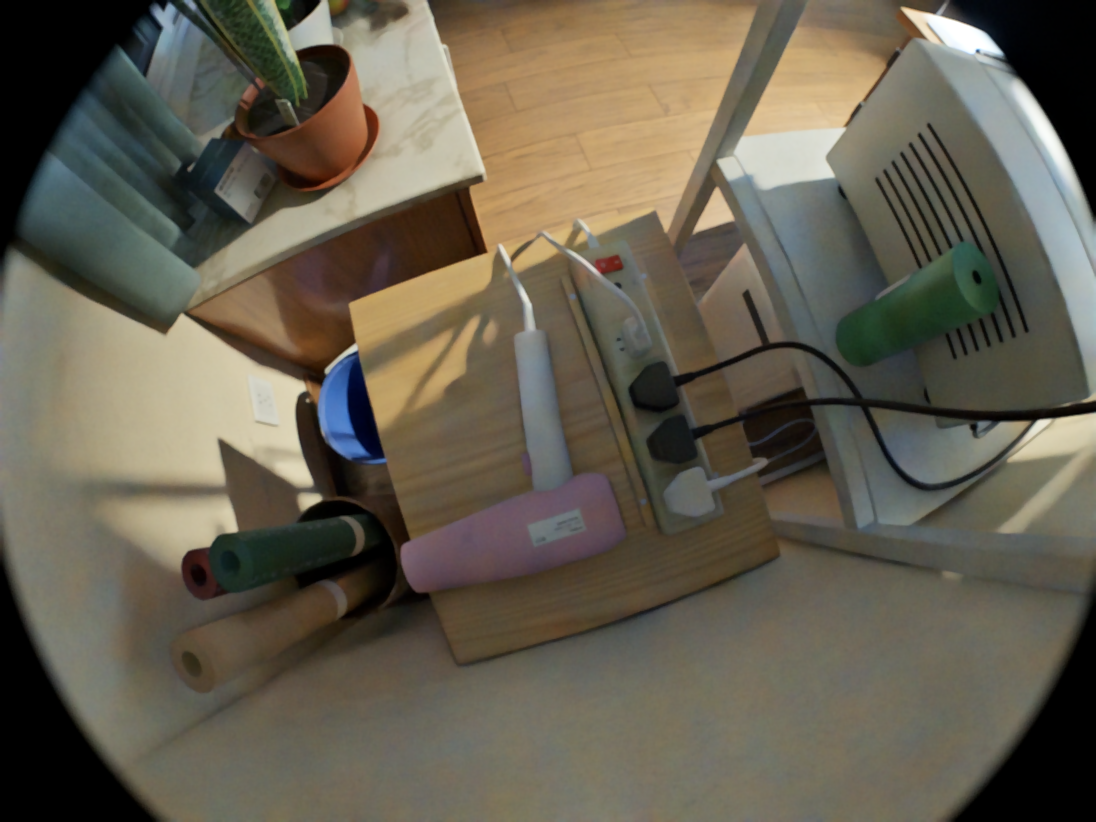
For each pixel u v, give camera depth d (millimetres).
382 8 681
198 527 553
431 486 508
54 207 278
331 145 548
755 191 419
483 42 1286
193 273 562
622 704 302
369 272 785
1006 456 385
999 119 201
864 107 306
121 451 435
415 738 321
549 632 488
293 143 497
